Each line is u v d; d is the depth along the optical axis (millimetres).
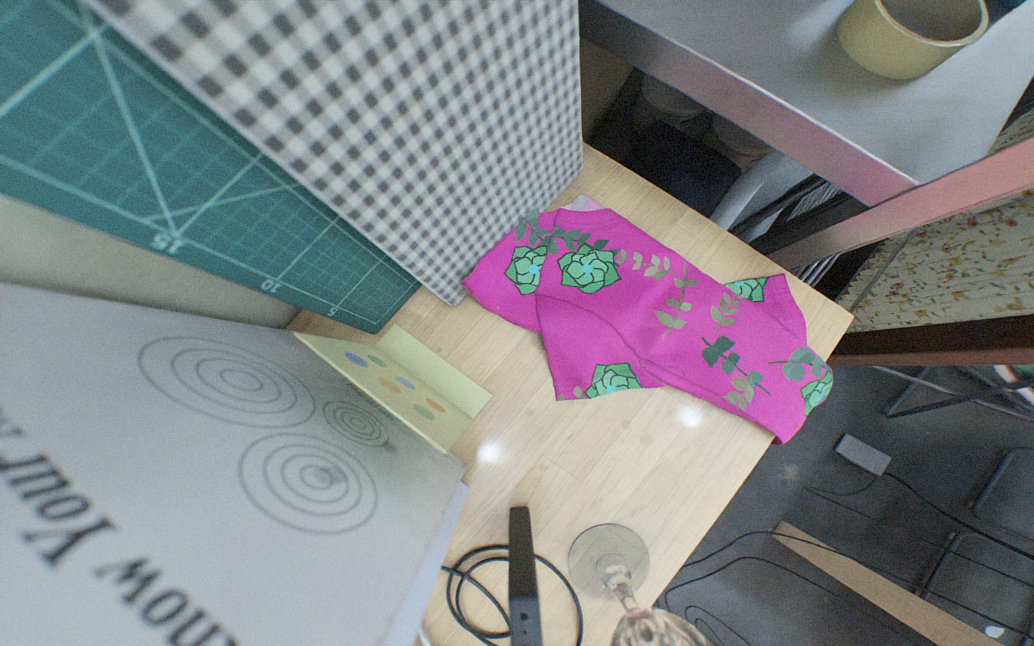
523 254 277
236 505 94
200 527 81
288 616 76
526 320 263
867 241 243
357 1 99
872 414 1126
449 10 122
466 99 153
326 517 113
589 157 299
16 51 72
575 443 258
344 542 108
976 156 197
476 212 213
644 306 260
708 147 557
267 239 150
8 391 78
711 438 258
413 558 123
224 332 186
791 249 296
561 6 159
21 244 125
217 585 72
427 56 127
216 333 178
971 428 1115
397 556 118
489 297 261
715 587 1037
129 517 72
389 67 119
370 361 216
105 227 103
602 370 259
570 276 274
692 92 234
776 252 311
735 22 214
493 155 192
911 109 202
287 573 86
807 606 1024
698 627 1017
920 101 203
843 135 199
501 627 236
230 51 85
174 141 104
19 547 56
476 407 262
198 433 109
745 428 259
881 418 1123
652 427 260
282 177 138
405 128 140
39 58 75
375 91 121
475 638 235
